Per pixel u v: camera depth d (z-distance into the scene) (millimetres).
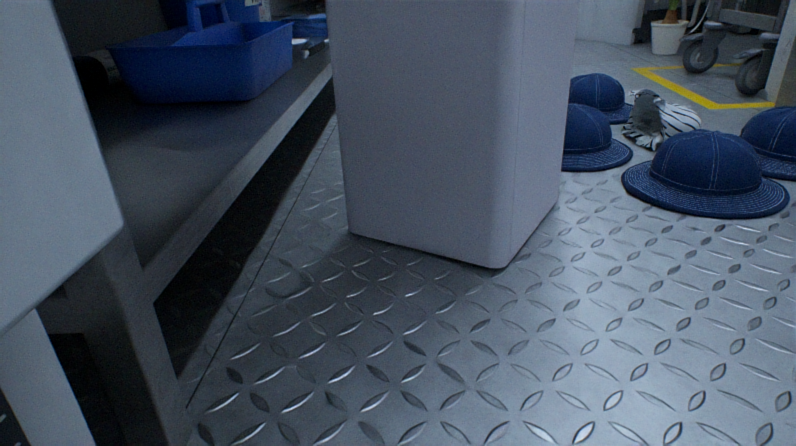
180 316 747
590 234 909
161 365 462
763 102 1600
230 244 935
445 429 546
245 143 738
